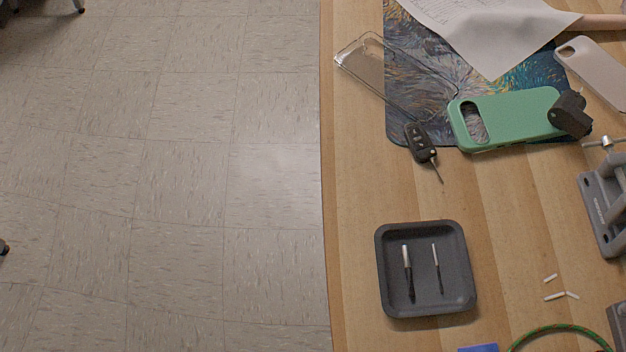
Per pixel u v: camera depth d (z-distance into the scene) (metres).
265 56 1.813
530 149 0.603
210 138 1.509
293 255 1.250
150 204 1.283
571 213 0.535
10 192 1.140
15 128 1.337
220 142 1.504
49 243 1.059
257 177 1.429
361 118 0.618
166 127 1.511
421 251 0.486
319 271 1.224
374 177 0.555
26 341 0.838
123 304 0.995
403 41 0.726
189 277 1.131
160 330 0.969
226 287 1.134
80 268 1.035
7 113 1.373
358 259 0.474
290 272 1.208
